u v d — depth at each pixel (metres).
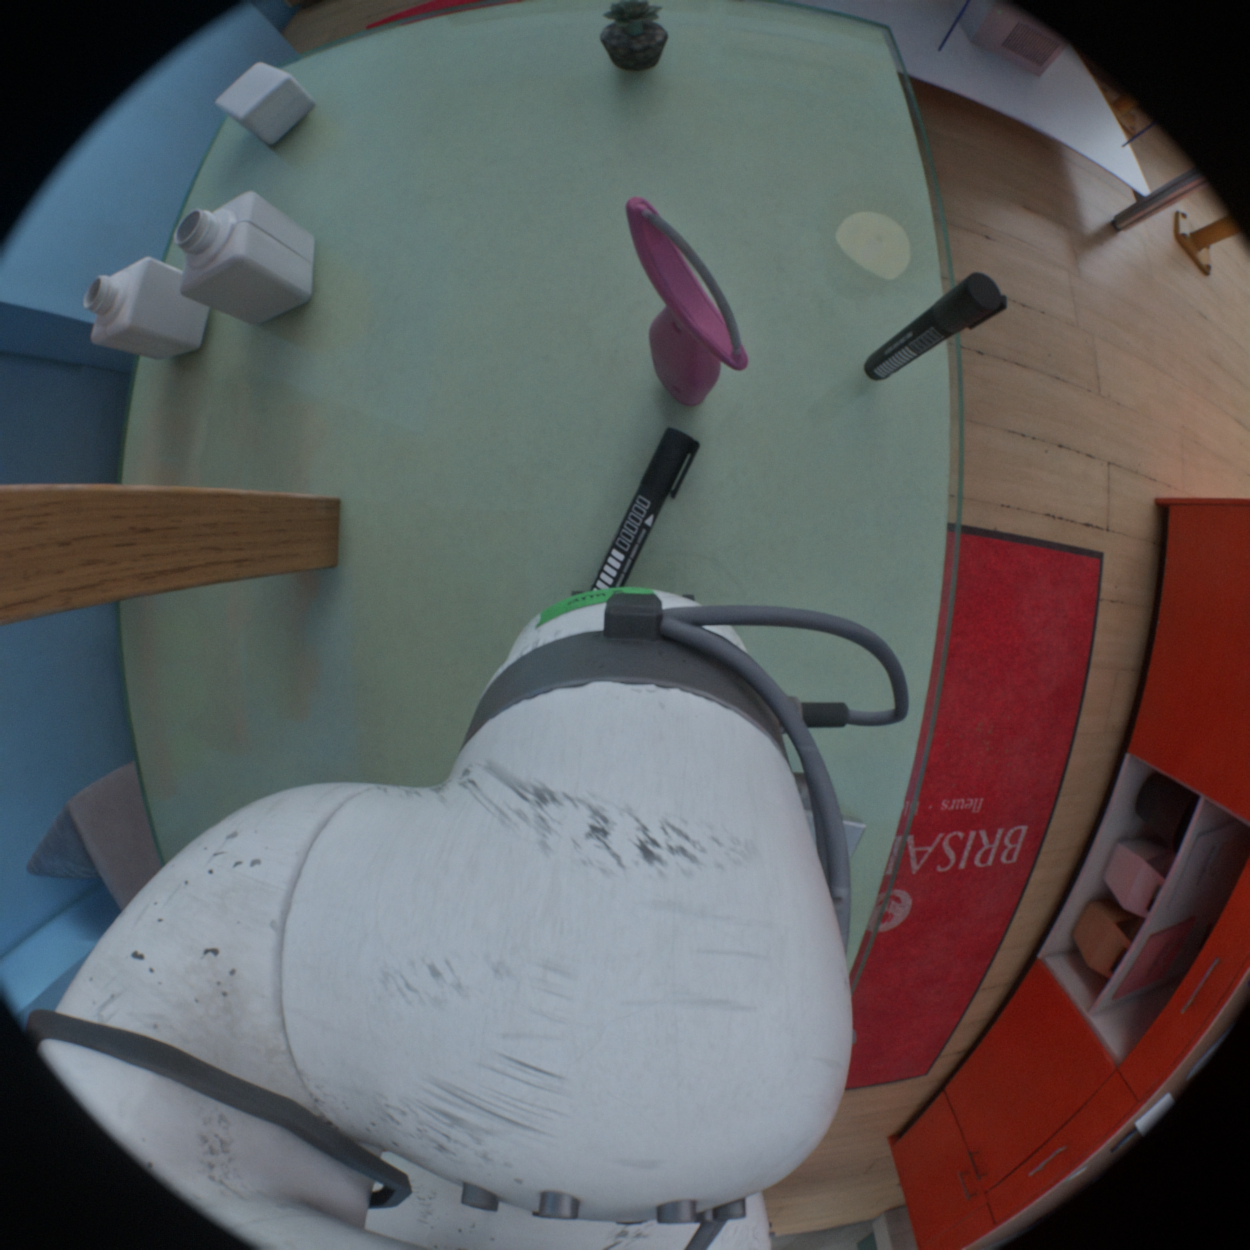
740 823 0.076
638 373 0.317
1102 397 1.090
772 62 0.268
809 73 0.267
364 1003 0.052
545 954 0.056
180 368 0.330
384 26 0.264
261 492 0.246
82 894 1.016
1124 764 1.152
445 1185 0.116
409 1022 0.050
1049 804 1.261
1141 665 1.189
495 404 0.324
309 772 0.369
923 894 1.319
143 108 0.490
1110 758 1.235
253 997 0.053
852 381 0.309
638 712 0.096
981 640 1.212
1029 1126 0.831
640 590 0.171
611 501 0.329
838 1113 1.498
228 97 0.224
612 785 0.080
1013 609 1.195
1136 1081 0.545
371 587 0.345
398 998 0.052
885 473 0.316
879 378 0.291
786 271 0.301
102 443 1.161
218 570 0.218
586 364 0.318
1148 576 1.150
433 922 0.060
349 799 0.086
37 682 0.963
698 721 0.097
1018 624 1.199
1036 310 1.073
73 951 0.776
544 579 0.338
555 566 0.337
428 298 0.316
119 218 0.667
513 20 0.268
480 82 0.283
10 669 0.845
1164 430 1.075
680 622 0.118
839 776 0.345
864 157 0.280
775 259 0.300
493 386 0.323
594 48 0.274
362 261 0.313
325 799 0.083
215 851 0.067
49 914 0.826
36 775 0.919
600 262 0.307
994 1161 0.856
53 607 0.118
